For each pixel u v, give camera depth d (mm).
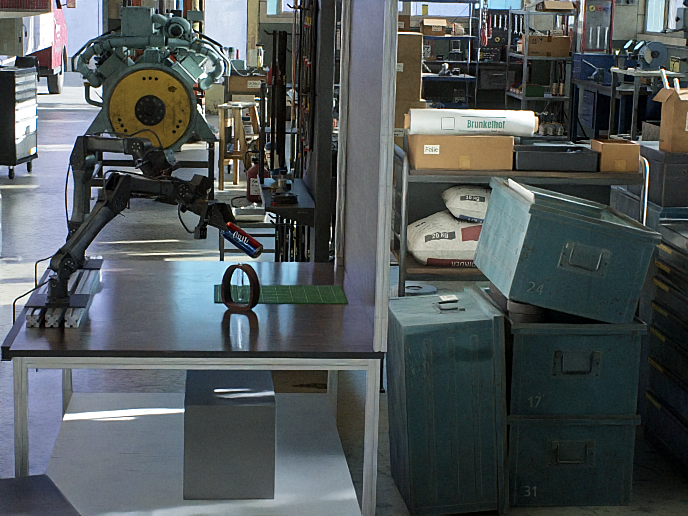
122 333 4425
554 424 5149
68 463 4830
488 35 20789
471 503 5099
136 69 12241
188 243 10382
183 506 4460
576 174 5869
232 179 13933
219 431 4488
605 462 5212
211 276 5339
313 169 7033
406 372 4983
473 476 5083
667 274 5777
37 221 11152
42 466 5502
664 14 16049
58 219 11275
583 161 5877
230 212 4896
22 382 4223
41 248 10022
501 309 5370
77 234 4660
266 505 4489
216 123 19653
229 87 14152
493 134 5896
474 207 5913
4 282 8852
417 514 5081
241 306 4788
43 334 4384
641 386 6304
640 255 5082
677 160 6096
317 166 6675
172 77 12276
